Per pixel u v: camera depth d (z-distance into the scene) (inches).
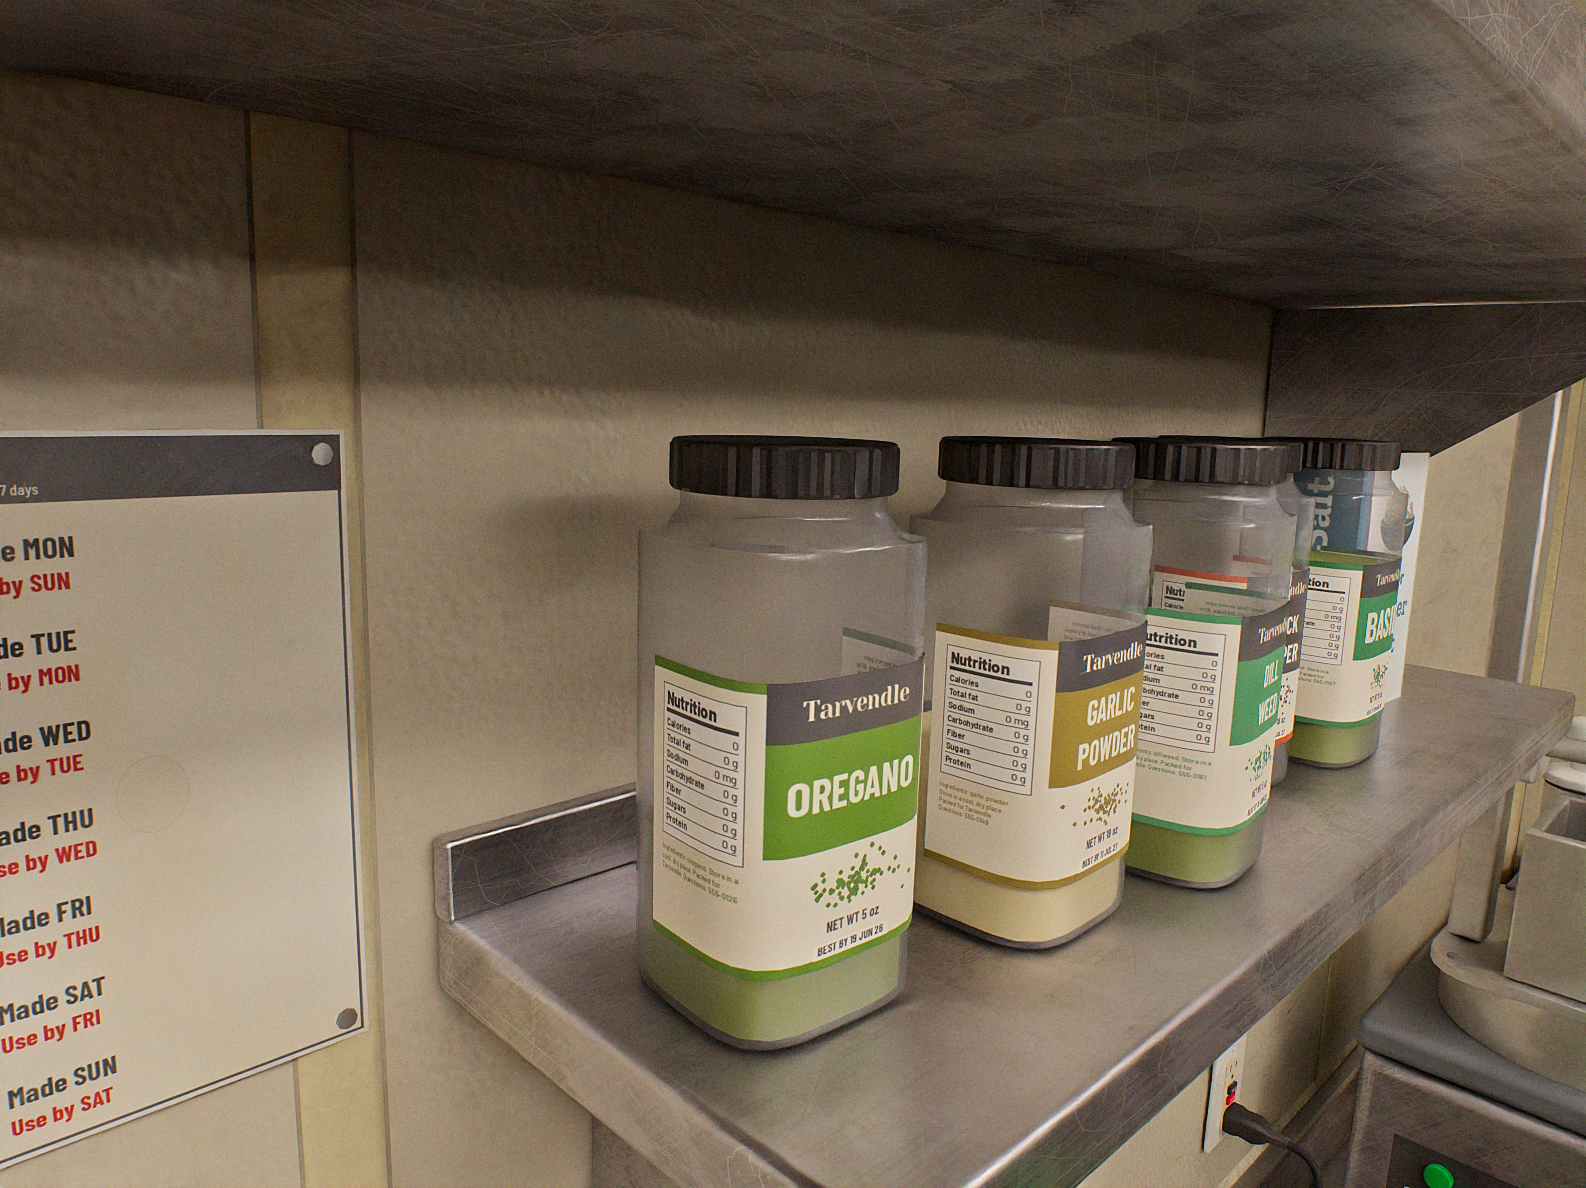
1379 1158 43.41
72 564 13.55
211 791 15.10
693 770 14.27
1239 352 36.46
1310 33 10.12
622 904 18.48
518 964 16.43
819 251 22.22
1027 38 10.58
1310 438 27.14
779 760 13.62
